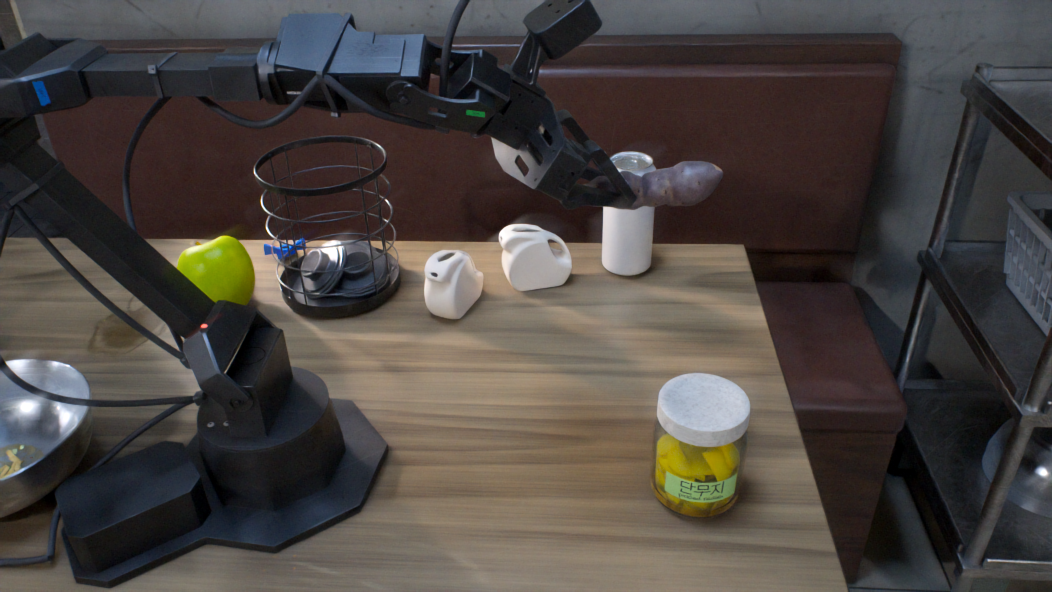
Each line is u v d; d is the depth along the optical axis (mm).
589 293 1109
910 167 1544
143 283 718
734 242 1556
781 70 1383
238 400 745
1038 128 1157
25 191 671
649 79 1406
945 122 1494
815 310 1533
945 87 1461
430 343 1027
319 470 804
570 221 1561
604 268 1160
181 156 1557
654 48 1414
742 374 958
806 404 1326
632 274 1129
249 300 1096
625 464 845
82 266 1212
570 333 1035
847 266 1604
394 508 806
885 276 1670
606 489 818
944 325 1719
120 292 1150
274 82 618
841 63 1385
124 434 907
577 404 924
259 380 754
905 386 1723
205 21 1509
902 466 1766
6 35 1555
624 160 1086
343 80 607
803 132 1432
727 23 1435
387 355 1010
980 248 1543
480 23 1470
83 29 1536
